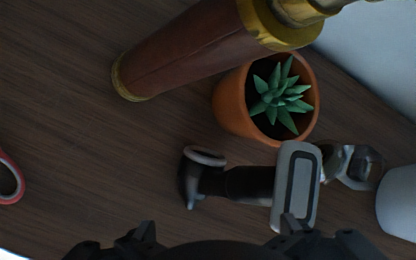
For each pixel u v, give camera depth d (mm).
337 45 582
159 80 358
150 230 226
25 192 389
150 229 226
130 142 448
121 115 445
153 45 338
